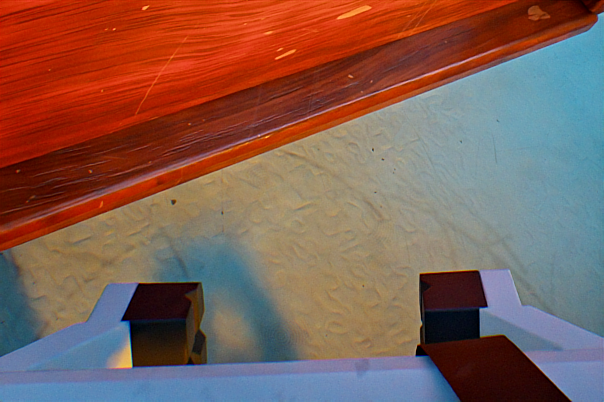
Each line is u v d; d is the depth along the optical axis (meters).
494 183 0.554
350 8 0.377
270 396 0.122
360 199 0.510
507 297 0.169
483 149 0.564
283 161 0.504
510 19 0.468
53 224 0.324
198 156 0.358
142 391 0.124
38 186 0.325
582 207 0.572
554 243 0.548
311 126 0.390
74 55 0.294
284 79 0.392
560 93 0.617
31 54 0.280
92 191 0.332
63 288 0.421
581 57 0.644
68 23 0.279
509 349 0.131
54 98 0.307
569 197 0.572
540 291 0.526
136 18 0.297
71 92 0.310
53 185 0.327
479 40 0.451
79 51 0.293
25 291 0.413
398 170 0.531
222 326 0.441
